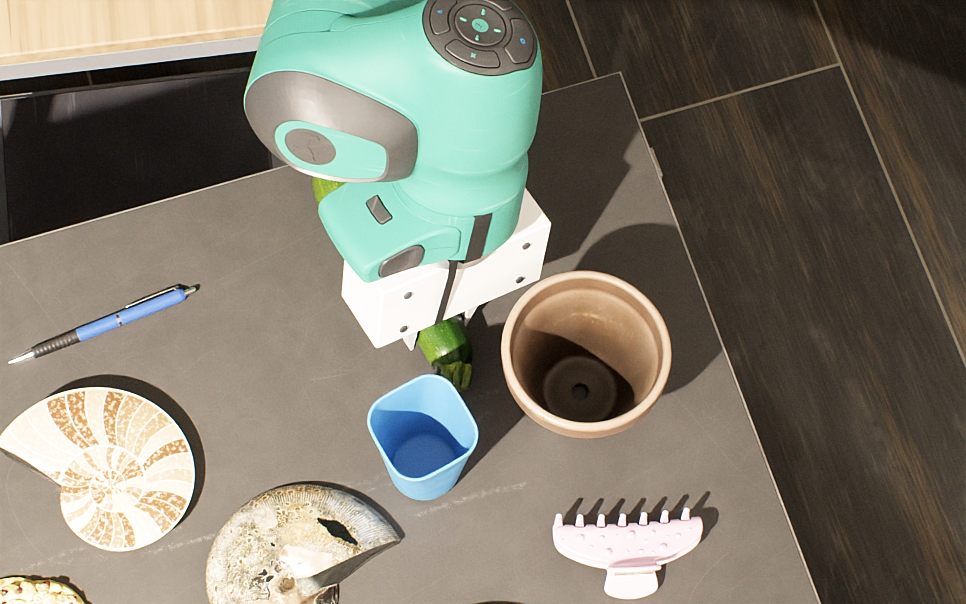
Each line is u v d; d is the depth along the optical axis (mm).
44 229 2217
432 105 1212
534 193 1518
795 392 2437
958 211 2523
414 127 1226
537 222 1381
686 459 1449
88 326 1463
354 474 1440
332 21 1235
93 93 2275
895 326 2469
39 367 1462
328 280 1490
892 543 2375
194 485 1434
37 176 2239
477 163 1243
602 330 1438
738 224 2510
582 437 1368
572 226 1509
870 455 2412
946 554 2372
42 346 1457
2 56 1536
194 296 1483
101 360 1464
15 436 1406
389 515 1430
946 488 2400
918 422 2427
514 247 1379
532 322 1404
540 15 2604
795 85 2578
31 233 2215
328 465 1442
